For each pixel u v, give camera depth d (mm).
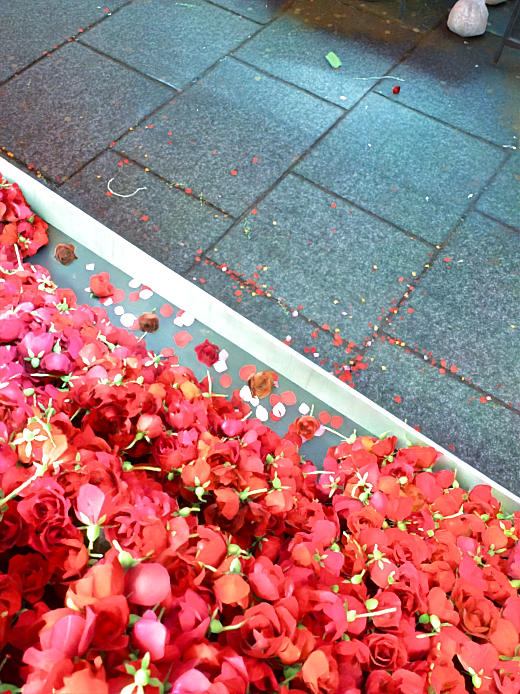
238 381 746
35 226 847
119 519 382
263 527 497
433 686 401
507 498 633
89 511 378
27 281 743
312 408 725
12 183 881
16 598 308
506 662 429
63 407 576
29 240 836
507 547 572
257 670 333
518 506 630
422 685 377
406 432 671
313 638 361
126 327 787
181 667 299
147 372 633
